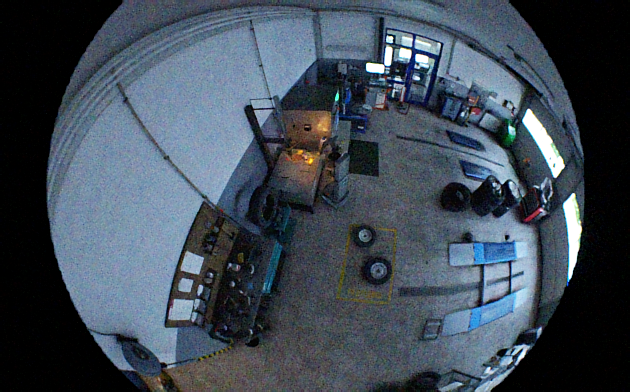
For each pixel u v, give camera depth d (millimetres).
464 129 4439
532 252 1578
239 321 1502
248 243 2092
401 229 2877
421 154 3847
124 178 625
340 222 3083
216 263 1717
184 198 1264
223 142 1711
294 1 1476
